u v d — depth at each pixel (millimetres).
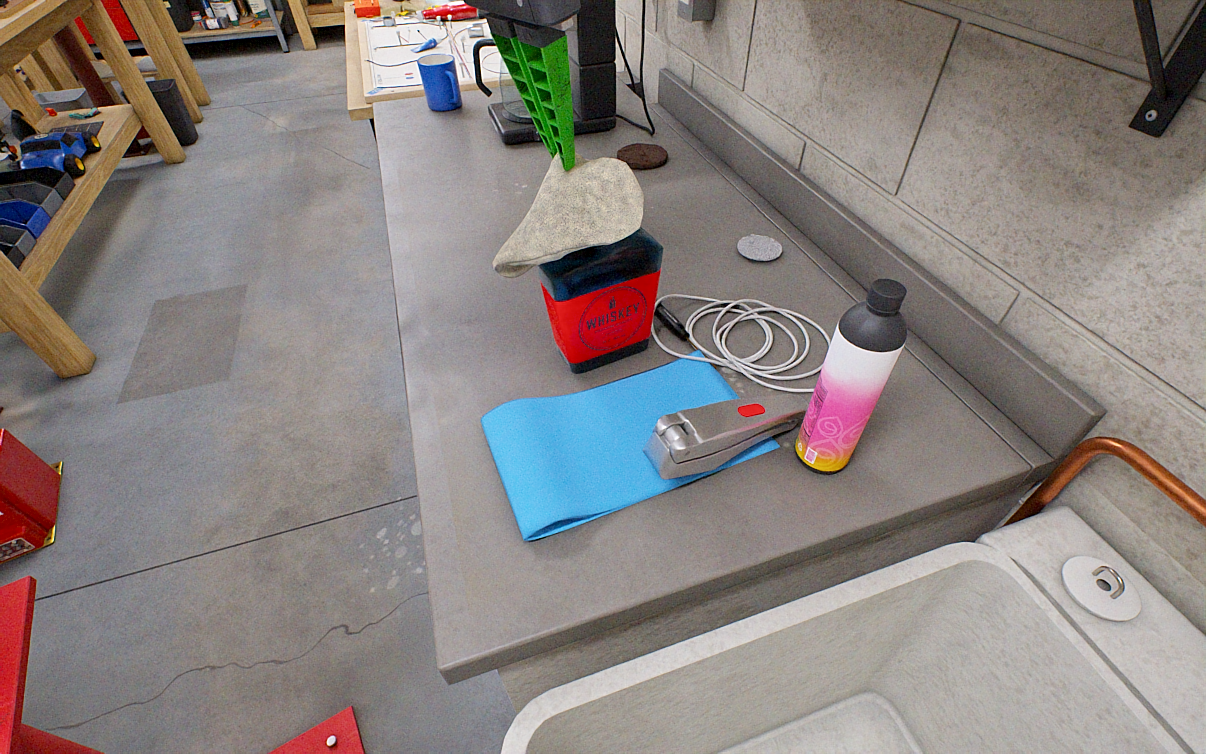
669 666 480
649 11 1266
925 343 703
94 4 2659
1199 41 407
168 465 1704
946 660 634
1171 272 461
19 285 1770
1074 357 552
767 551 509
